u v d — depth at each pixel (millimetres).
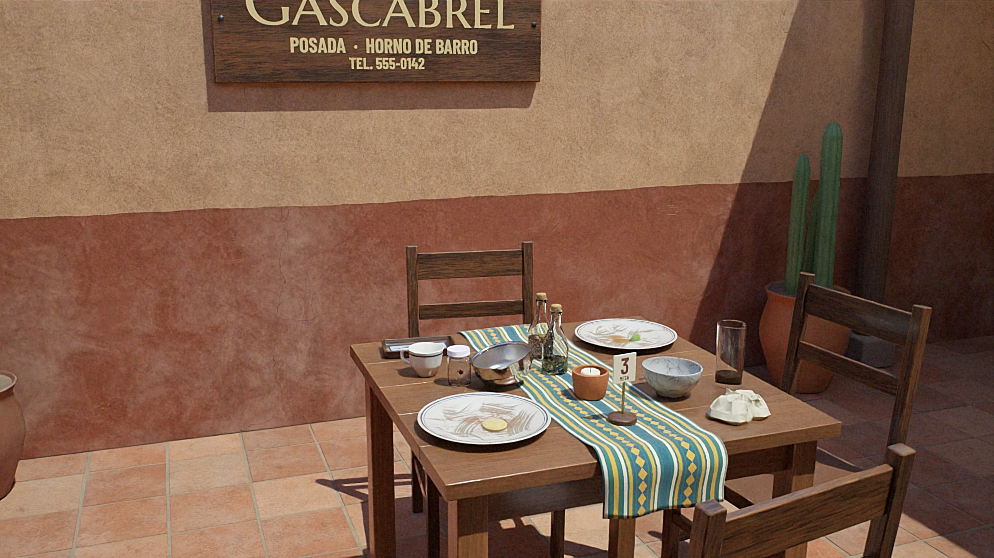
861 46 4273
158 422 3520
